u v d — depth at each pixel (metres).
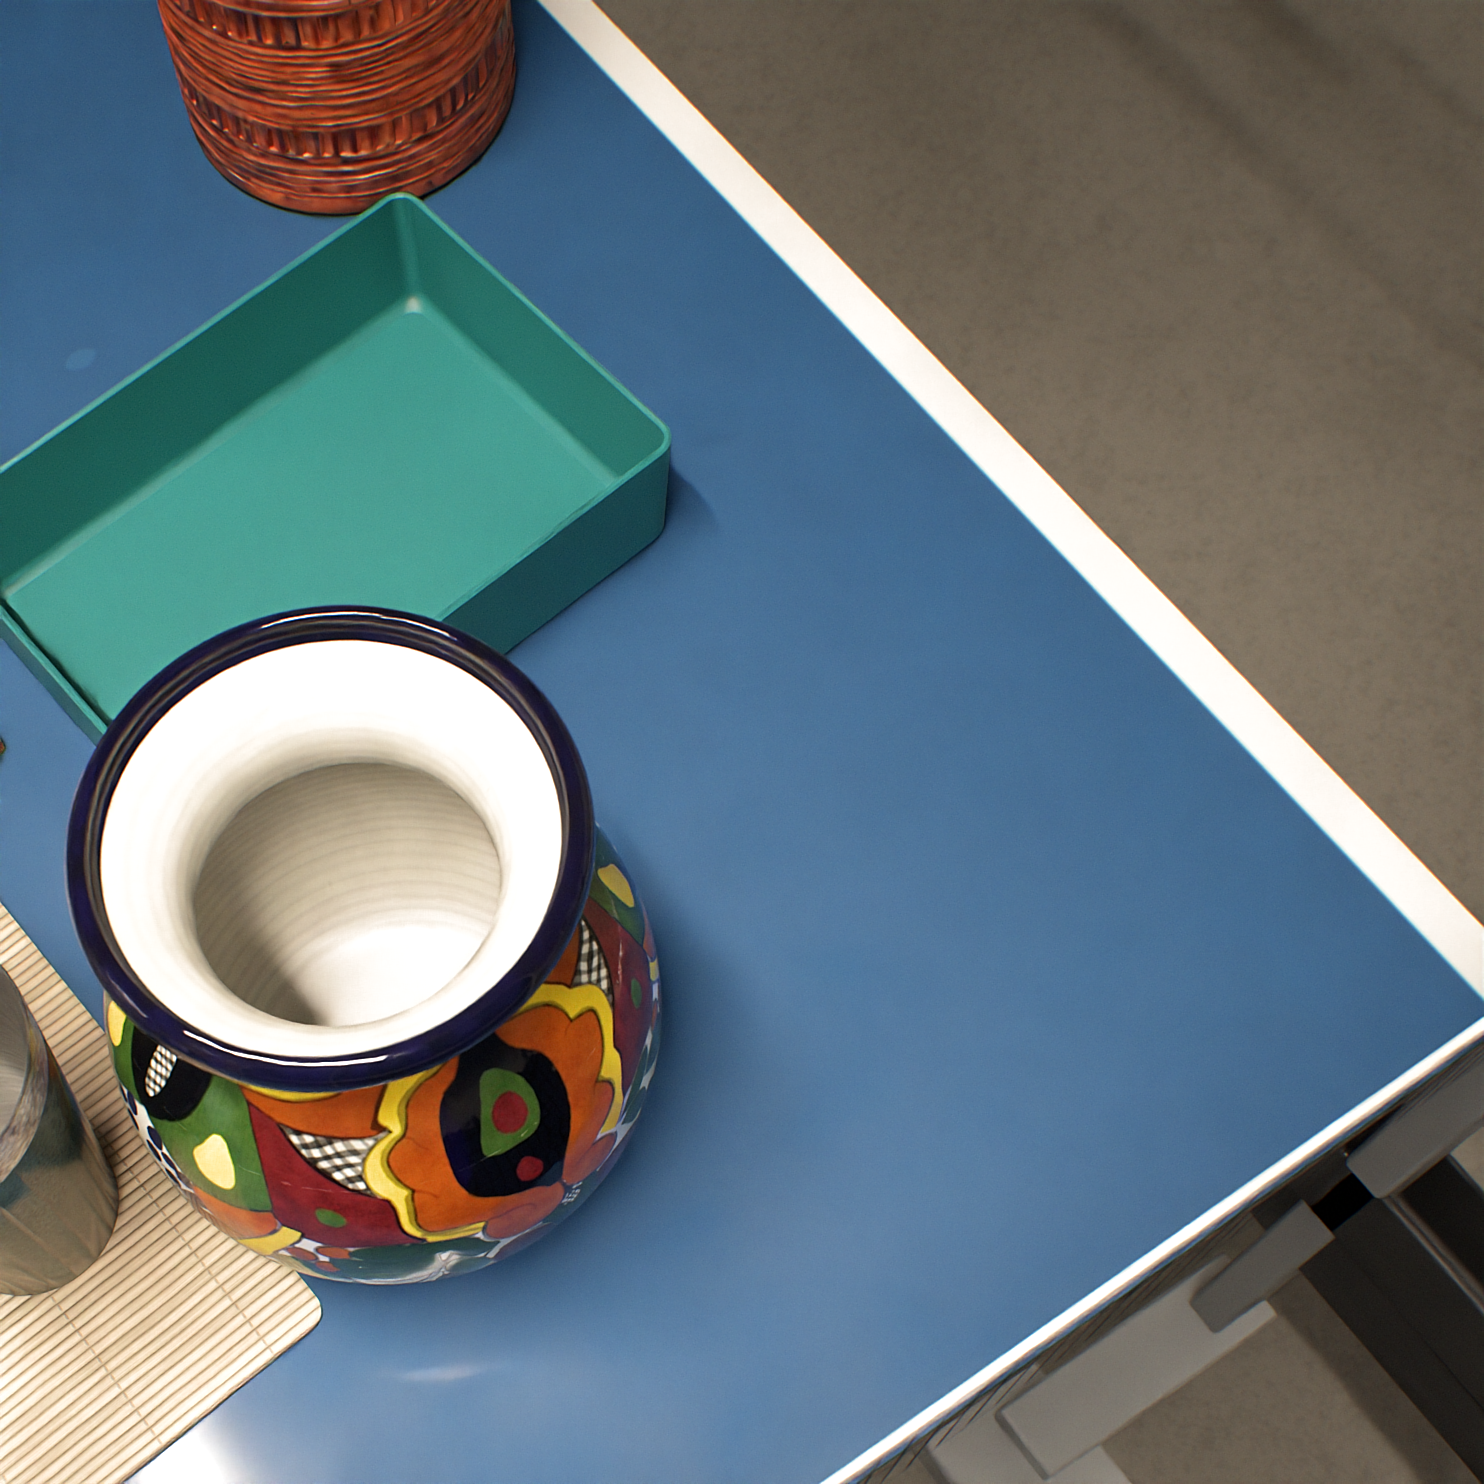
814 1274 0.692
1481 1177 1.449
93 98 0.910
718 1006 0.730
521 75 0.895
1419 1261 0.928
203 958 0.557
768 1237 0.698
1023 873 0.739
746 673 0.778
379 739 0.576
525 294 0.852
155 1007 0.516
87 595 0.810
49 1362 0.700
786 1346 0.684
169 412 0.804
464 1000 0.523
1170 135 1.804
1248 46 1.833
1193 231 1.764
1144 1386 1.196
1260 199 1.771
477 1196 0.588
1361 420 1.682
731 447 0.816
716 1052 0.724
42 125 0.907
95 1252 0.703
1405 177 1.767
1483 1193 0.995
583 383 0.779
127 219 0.883
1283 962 0.719
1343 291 1.729
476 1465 0.678
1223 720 0.755
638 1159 0.712
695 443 0.818
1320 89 1.809
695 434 0.819
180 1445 0.688
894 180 1.810
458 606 0.730
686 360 0.833
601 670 0.784
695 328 0.838
